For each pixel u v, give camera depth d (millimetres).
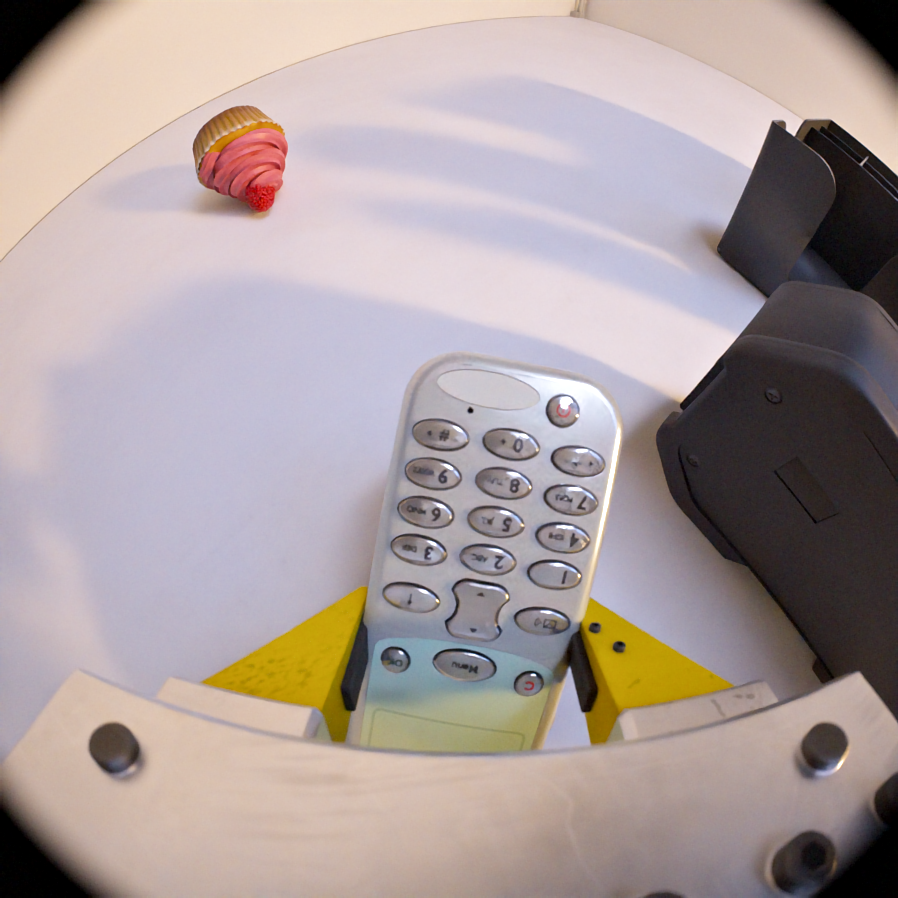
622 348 191
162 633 134
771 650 134
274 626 139
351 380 180
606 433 83
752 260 205
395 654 83
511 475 83
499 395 85
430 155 259
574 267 212
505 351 188
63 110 204
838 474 85
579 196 242
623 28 600
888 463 67
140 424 170
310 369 182
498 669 83
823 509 96
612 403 84
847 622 101
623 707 57
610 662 69
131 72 237
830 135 186
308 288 203
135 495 156
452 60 371
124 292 207
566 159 263
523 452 83
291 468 164
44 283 221
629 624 80
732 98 429
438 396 85
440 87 324
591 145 277
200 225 230
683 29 510
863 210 180
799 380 83
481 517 83
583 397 84
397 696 83
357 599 92
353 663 74
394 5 398
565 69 375
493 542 84
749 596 144
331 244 217
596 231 227
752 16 373
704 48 519
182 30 240
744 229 196
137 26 194
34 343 194
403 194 237
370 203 233
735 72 519
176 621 136
